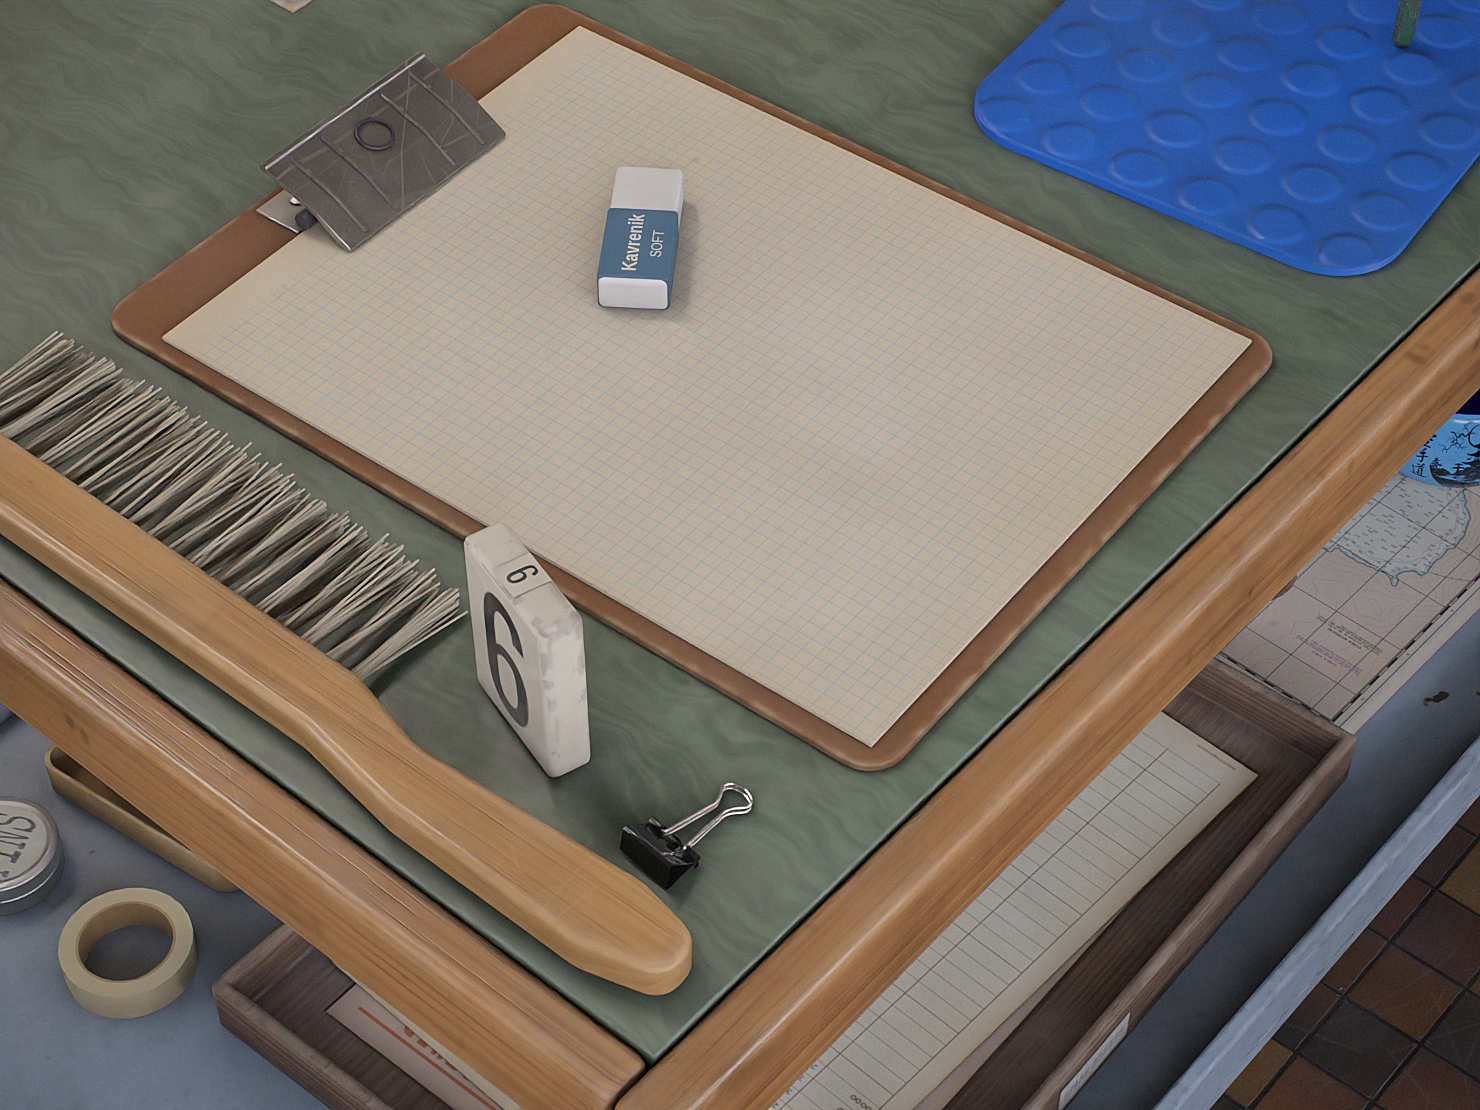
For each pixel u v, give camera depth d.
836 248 0.937
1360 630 1.582
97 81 1.009
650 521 0.849
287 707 0.786
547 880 0.744
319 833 0.774
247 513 0.843
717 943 0.748
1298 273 0.935
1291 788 1.494
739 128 0.982
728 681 0.807
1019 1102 1.360
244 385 0.892
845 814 0.778
